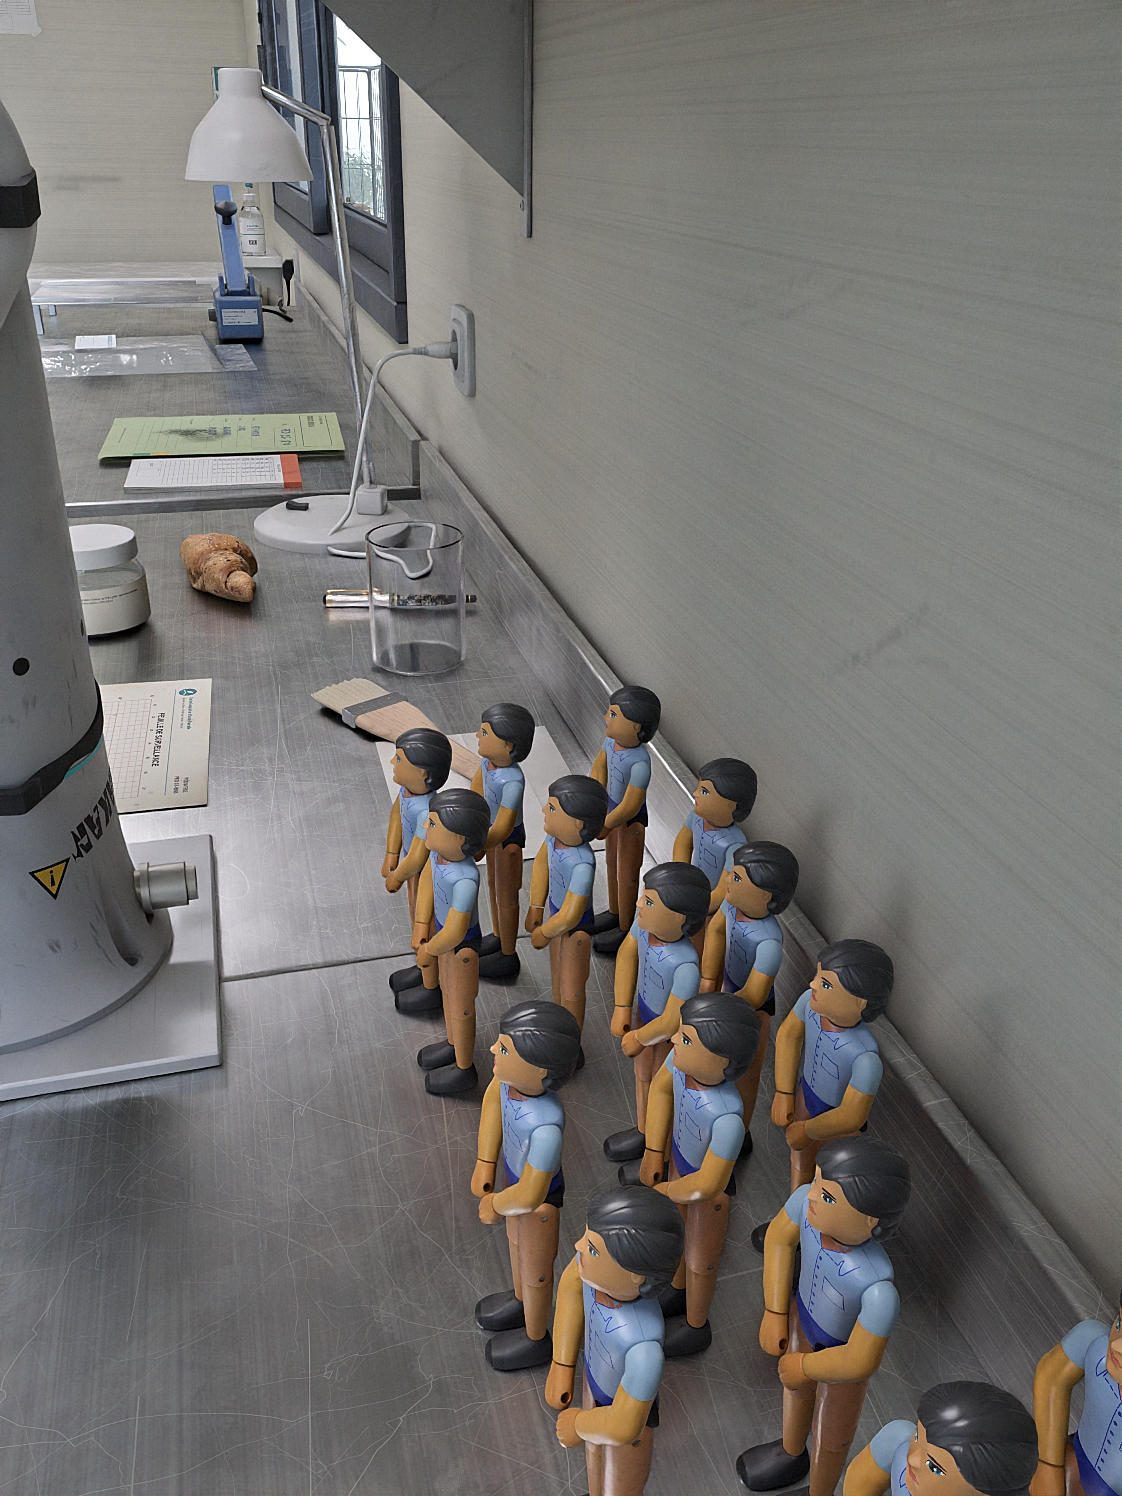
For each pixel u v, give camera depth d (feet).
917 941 1.625
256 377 7.096
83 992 1.905
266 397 6.572
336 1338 1.456
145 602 3.503
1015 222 1.279
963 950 1.520
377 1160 1.710
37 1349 1.435
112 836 1.963
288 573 3.968
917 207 1.449
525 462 3.423
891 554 1.587
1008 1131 1.466
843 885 1.815
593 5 2.479
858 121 1.555
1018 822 1.382
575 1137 1.757
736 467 2.033
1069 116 1.185
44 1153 1.709
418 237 4.682
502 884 2.005
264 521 4.285
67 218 14.552
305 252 9.544
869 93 1.523
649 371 2.386
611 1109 1.809
